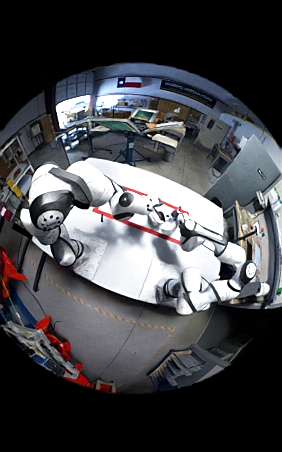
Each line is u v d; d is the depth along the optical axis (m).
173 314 1.367
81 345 0.934
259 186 0.867
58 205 0.184
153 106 3.180
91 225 0.873
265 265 0.630
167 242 0.893
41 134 2.155
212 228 0.997
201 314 1.360
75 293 1.341
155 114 1.367
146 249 0.857
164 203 1.018
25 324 0.525
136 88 2.099
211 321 1.281
